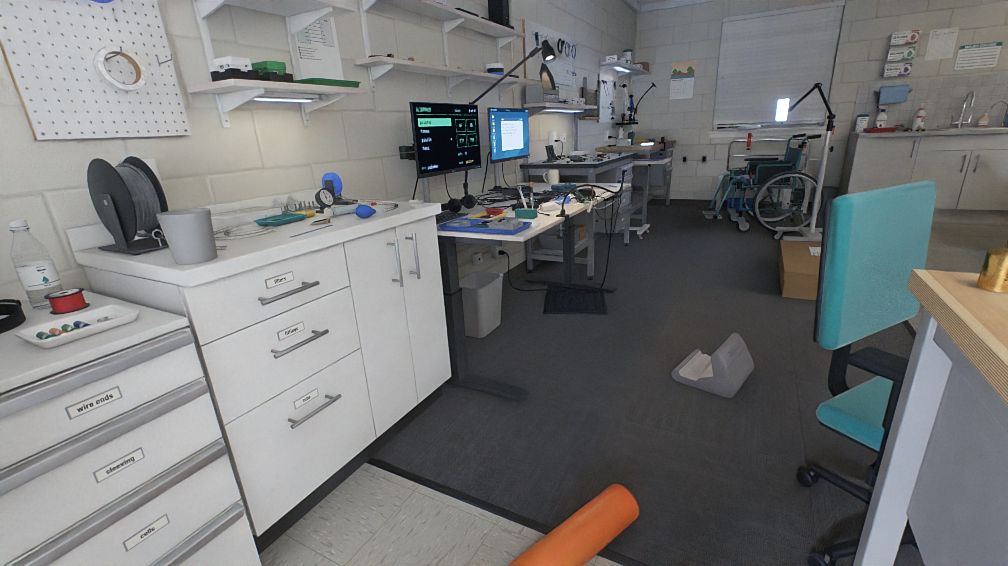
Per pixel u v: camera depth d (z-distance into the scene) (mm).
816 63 5093
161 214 989
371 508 1420
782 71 5262
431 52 2362
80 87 1151
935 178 4468
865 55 4859
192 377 989
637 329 2562
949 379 628
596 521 1203
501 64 2731
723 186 5894
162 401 928
